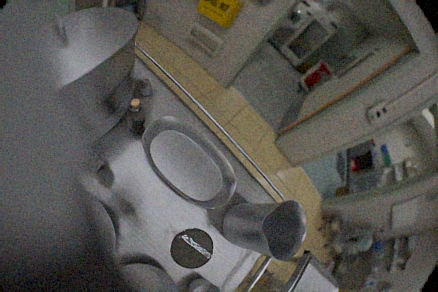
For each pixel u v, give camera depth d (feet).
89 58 0.407
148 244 0.776
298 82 9.915
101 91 0.574
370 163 8.099
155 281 0.676
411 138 4.142
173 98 1.221
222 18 3.408
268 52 9.658
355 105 2.783
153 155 0.989
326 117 3.704
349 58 4.570
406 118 1.428
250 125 5.608
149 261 0.731
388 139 7.223
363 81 2.449
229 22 3.559
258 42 3.640
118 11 0.570
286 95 7.924
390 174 5.574
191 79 5.227
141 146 0.982
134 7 4.806
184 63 5.405
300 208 0.760
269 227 1.000
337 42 7.593
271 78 7.896
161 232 0.841
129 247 0.716
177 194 0.976
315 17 6.415
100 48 0.440
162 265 0.752
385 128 2.218
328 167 7.606
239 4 2.866
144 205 0.861
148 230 0.812
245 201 1.167
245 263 0.968
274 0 2.374
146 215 0.843
